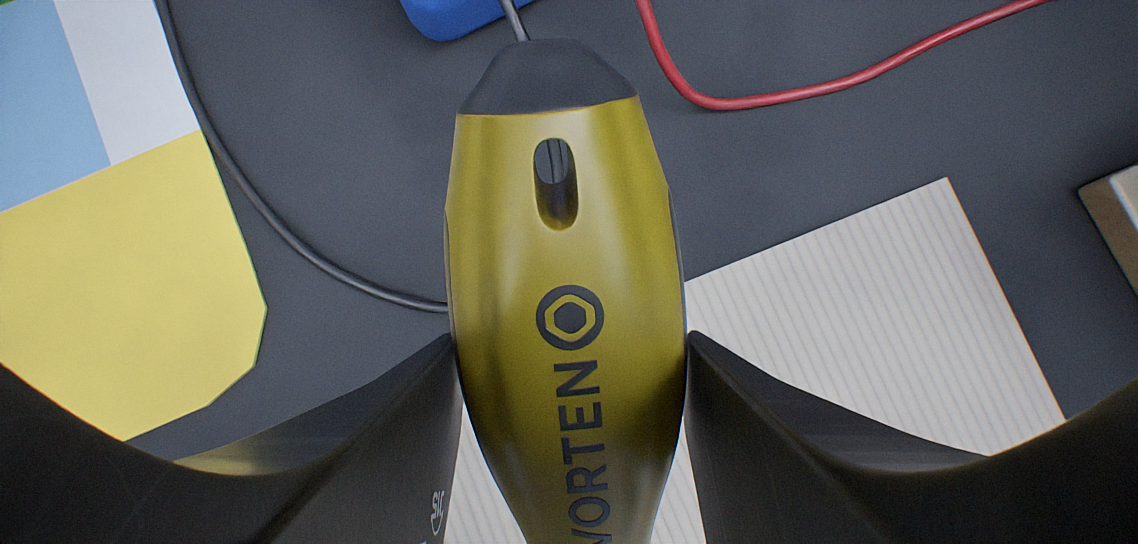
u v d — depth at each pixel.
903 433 0.081
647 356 0.119
